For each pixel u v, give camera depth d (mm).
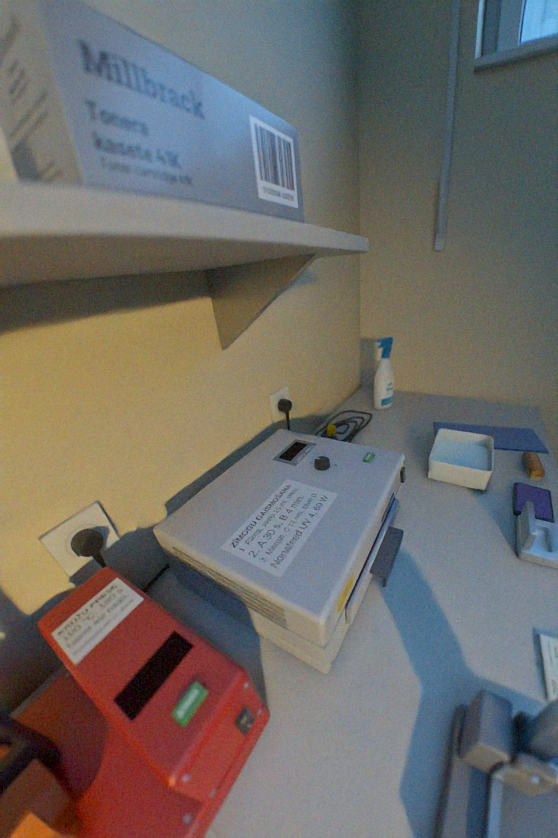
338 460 552
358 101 846
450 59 690
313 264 813
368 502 444
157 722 224
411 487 688
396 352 1190
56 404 353
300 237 293
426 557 516
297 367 845
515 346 969
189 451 560
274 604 328
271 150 342
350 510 433
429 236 943
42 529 362
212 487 509
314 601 313
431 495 657
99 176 197
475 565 491
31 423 333
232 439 661
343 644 401
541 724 201
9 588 336
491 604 429
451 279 972
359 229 1033
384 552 445
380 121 848
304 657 367
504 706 249
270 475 527
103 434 413
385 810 255
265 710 307
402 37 717
